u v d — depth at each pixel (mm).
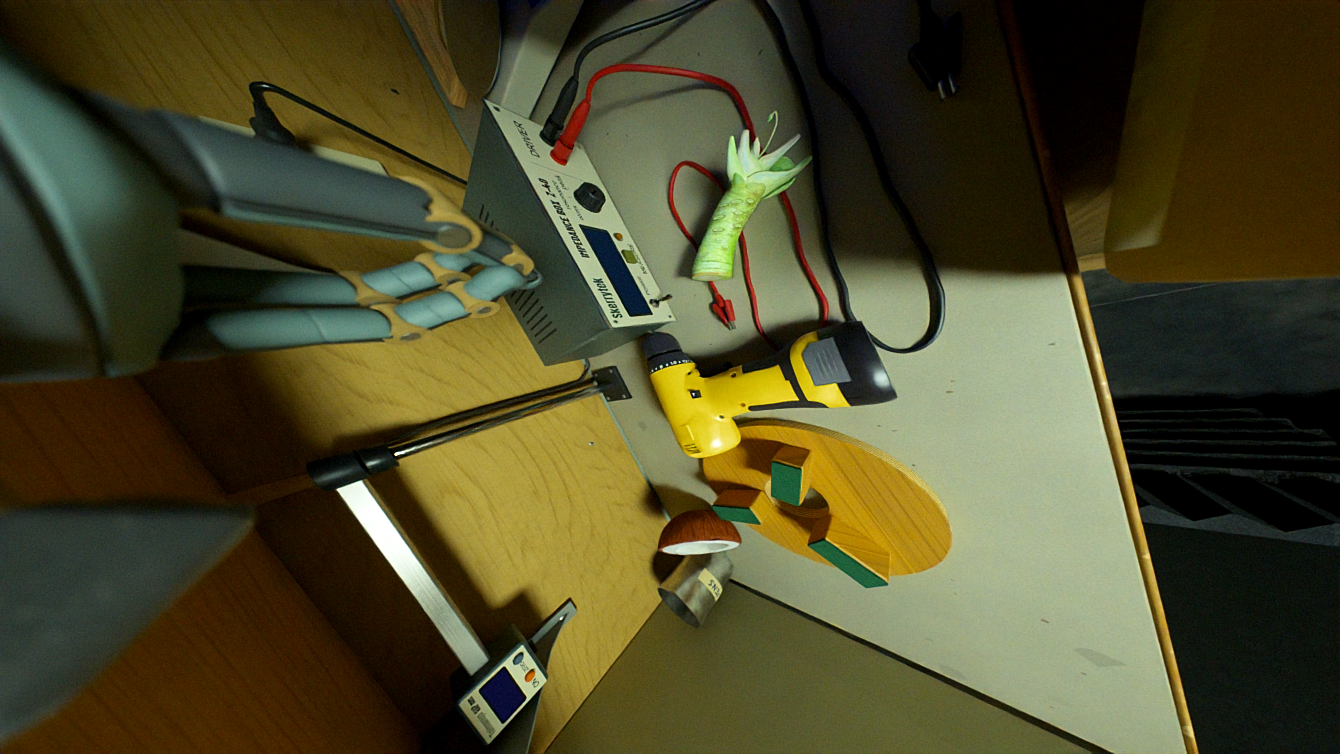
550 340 288
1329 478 325
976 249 143
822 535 227
